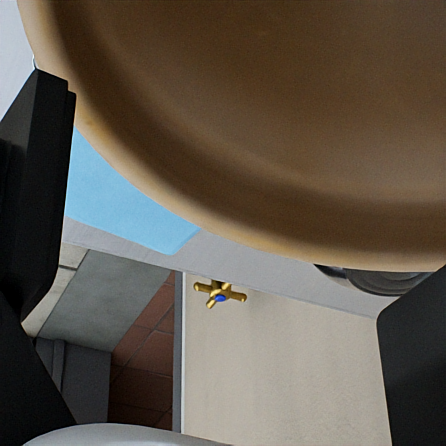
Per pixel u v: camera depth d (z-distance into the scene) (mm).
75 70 302
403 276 505
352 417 932
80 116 314
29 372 119
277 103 390
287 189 389
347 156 398
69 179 484
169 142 356
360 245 385
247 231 368
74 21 305
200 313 1387
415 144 403
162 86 353
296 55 395
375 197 399
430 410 182
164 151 351
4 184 140
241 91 381
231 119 377
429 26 407
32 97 143
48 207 132
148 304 2303
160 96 353
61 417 118
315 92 398
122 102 335
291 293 637
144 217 510
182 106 361
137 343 2447
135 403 2713
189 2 361
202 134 369
